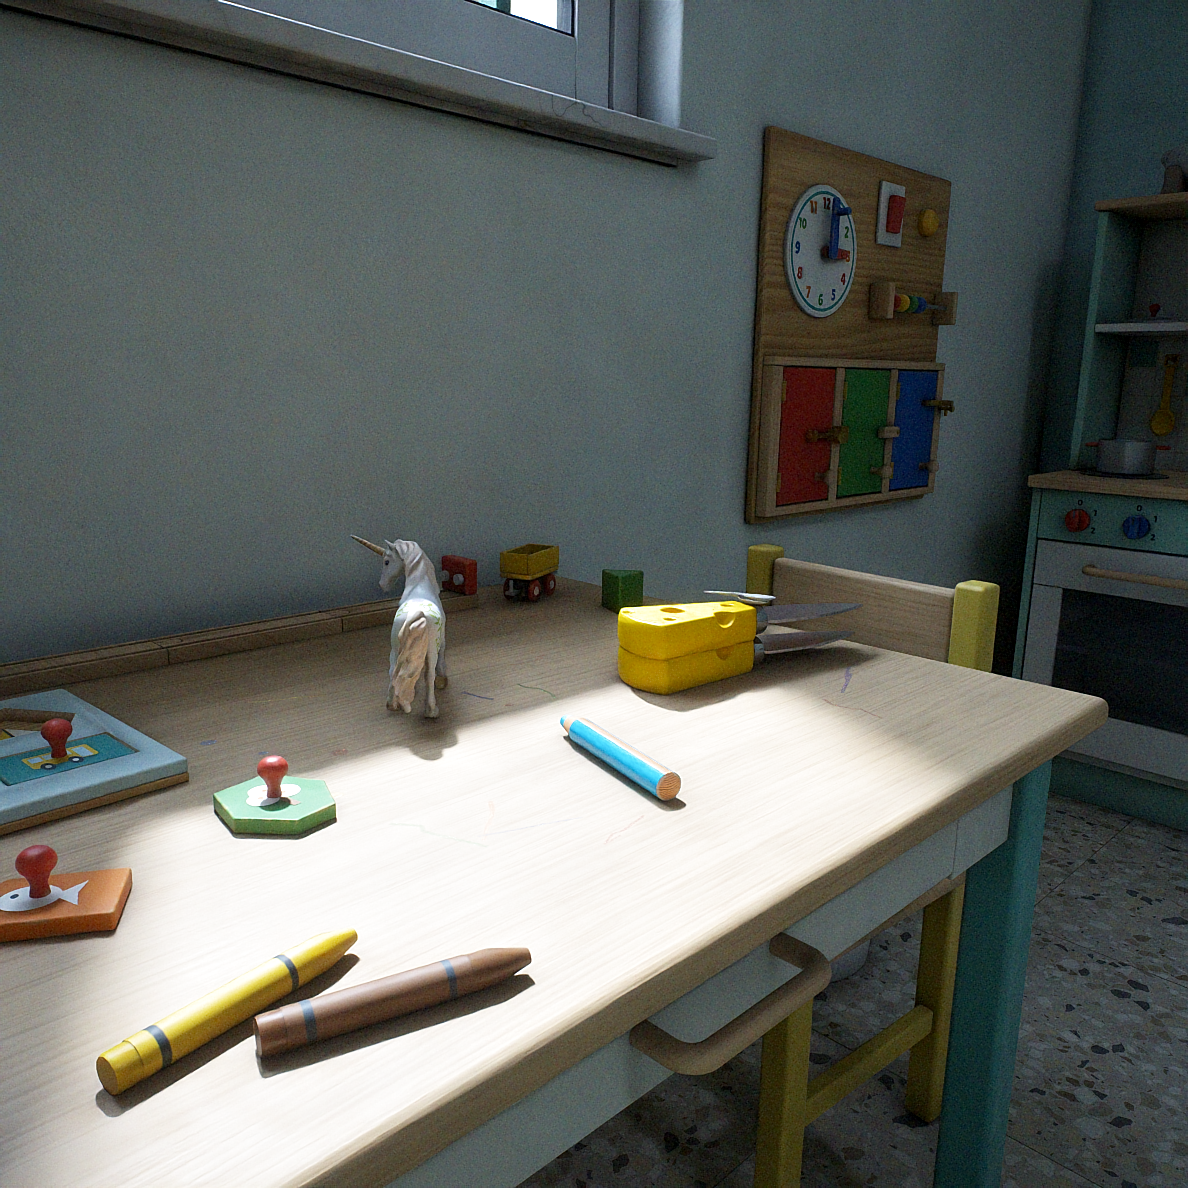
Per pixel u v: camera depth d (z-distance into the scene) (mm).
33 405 722
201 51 763
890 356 1517
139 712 633
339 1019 324
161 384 783
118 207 740
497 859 450
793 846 467
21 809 469
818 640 781
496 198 978
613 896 420
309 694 674
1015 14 1646
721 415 1280
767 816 499
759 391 1304
